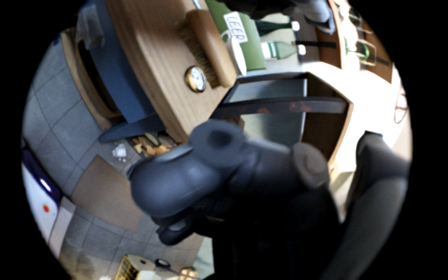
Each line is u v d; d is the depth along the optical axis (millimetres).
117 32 57
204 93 183
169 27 95
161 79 104
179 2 92
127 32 59
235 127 52
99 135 535
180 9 100
